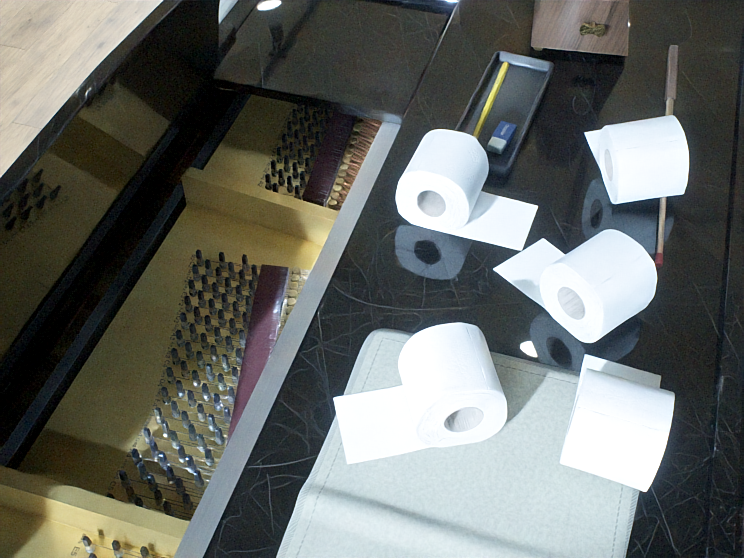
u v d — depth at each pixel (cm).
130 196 107.0
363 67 125.3
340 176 119.7
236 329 105.8
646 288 84.3
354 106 119.8
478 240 95.2
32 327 92.2
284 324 105.3
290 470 77.3
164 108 103.9
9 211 71.8
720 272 92.4
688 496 75.9
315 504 74.5
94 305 130.8
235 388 101.4
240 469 86.0
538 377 83.6
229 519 74.4
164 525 85.3
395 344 86.0
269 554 72.4
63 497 87.1
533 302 89.7
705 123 108.0
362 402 81.4
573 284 83.2
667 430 71.2
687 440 79.5
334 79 123.5
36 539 89.5
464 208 92.5
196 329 106.9
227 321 106.6
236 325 107.3
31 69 288.8
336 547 72.7
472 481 76.6
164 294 110.4
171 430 97.2
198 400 99.7
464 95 111.3
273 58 126.5
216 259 114.2
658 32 120.4
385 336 86.7
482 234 95.7
